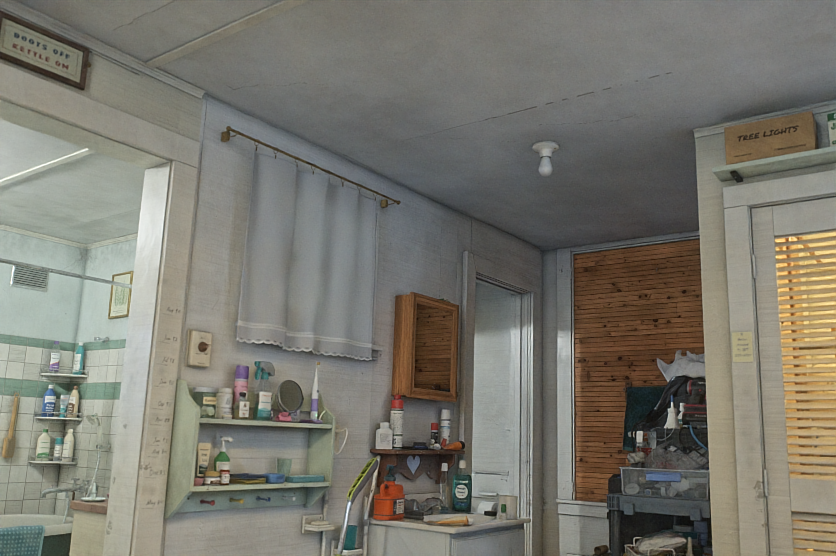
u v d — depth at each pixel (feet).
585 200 12.885
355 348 10.740
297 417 9.888
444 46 7.983
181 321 8.643
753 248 9.204
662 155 10.766
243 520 9.176
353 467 10.866
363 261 11.082
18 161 11.923
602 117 9.583
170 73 8.798
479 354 16.585
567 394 15.419
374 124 10.048
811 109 9.040
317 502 10.217
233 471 9.124
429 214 13.030
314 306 10.049
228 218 9.426
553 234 15.063
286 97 9.329
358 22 7.575
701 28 7.458
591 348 15.362
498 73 8.530
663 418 11.869
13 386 15.658
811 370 8.603
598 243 15.602
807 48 7.752
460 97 9.165
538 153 10.859
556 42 7.822
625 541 13.754
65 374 16.017
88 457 15.701
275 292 9.477
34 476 15.832
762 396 8.837
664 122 9.664
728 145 9.202
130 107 8.433
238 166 9.637
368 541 10.834
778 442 8.645
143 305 8.586
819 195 8.826
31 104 7.444
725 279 9.329
